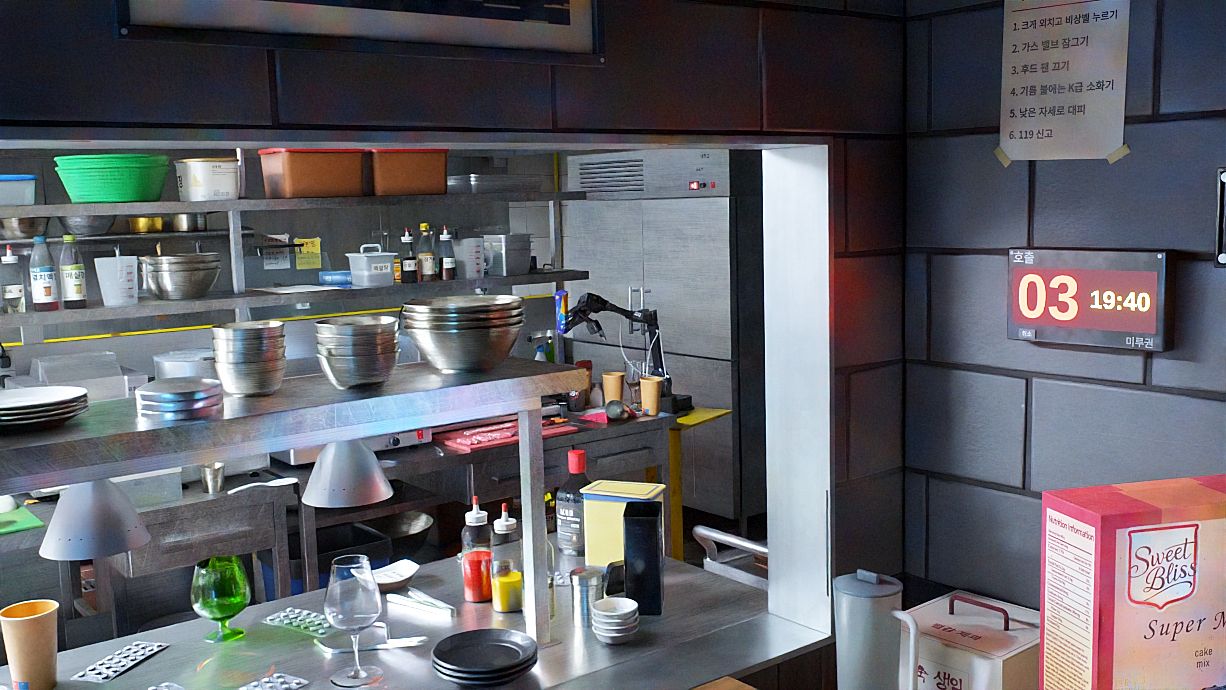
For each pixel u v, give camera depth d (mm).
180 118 1287
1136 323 1715
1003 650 1756
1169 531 1480
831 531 2015
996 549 1988
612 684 1861
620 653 1988
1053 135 1826
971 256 1969
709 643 2018
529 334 6997
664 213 5708
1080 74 1781
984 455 1988
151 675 1954
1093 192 1785
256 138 1339
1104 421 1808
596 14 1600
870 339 2041
